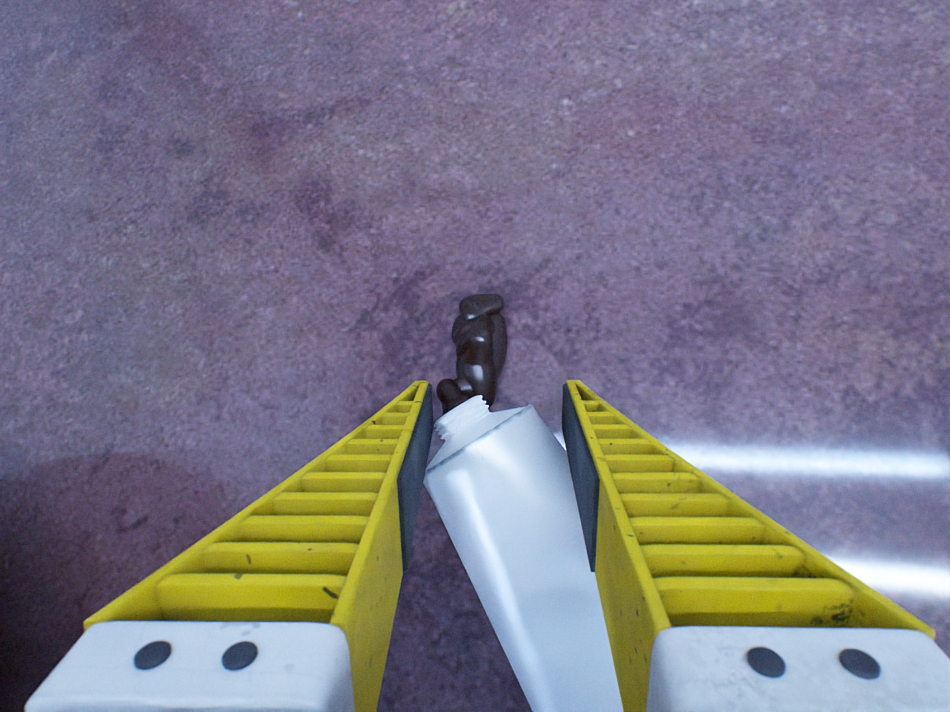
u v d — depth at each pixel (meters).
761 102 0.223
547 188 0.228
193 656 0.080
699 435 0.195
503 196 0.230
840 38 0.225
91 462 0.227
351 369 0.220
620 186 0.223
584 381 0.206
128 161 0.263
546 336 0.212
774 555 0.099
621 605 0.105
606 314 0.211
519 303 0.217
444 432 0.181
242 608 0.095
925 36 0.220
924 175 0.206
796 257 0.206
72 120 0.275
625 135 0.228
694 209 0.216
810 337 0.198
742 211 0.213
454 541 0.175
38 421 0.235
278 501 0.119
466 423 0.177
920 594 0.174
